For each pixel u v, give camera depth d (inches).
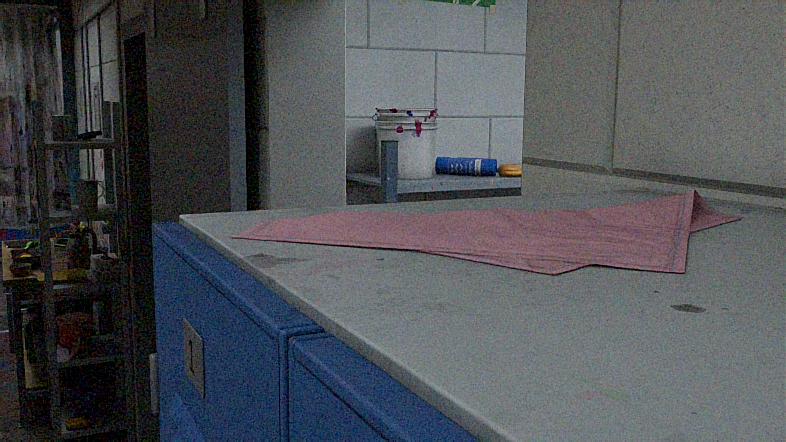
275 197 73.50
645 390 9.38
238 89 71.34
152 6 99.87
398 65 116.03
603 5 31.57
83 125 230.74
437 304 13.18
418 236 19.10
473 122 123.05
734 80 26.16
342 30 74.07
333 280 14.84
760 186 25.54
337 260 16.66
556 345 11.06
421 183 102.54
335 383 10.19
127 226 156.43
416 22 116.31
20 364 172.30
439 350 10.79
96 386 166.91
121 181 157.90
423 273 15.50
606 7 31.43
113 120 155.61
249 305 13.73
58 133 158.84
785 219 22.98
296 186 74.25
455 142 122.13
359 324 11.99
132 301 160.18
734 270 16.02
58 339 178.43
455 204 25.56
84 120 227.08
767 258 17.28
